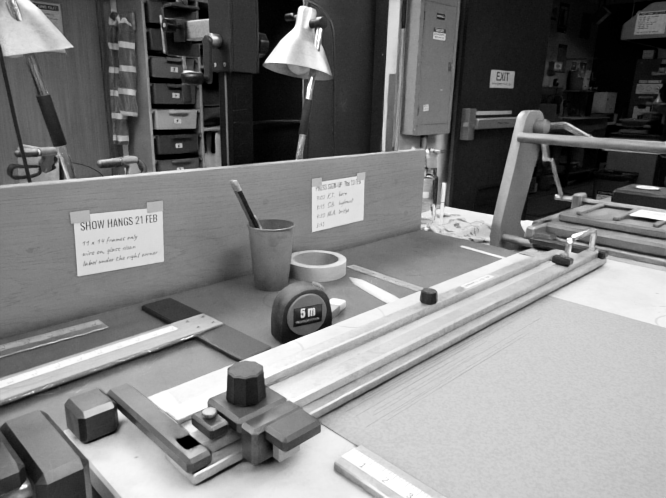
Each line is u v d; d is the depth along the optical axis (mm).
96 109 3662
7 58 3251
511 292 706
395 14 2976
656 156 5167
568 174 7491
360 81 3106
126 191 732
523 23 3697
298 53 1214
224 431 396
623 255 1095
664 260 1047
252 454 388
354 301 803
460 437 444
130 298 768
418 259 1015
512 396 507
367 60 3097
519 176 1227
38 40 829
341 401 478
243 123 981
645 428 465
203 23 986
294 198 948
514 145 1204
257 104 3796
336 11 2958
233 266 885
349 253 1042
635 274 874
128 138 3628
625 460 423
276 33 3811
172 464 406
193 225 816
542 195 6904
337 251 1053
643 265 1034
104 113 3704
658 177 5189
